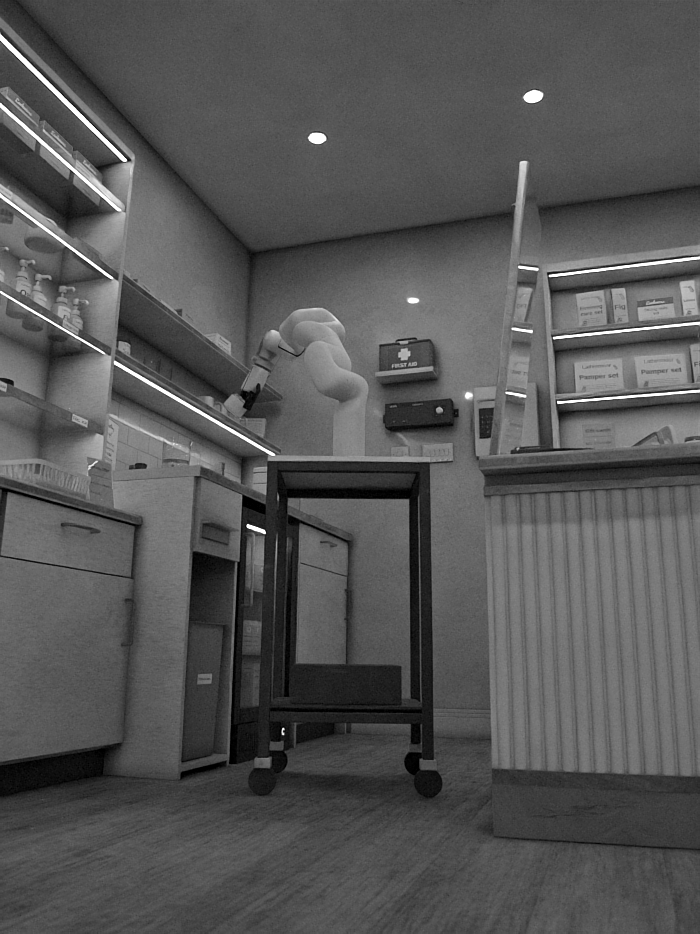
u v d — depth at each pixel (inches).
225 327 157.42
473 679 135.13
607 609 61.95
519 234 81.98
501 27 107.83
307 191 148.32
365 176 143.36
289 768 96.21
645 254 134.91
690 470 62.70
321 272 164.87
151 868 50.40
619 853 55.25
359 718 79.18
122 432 120.09
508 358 79.10
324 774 91.80
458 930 39.63
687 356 136.44
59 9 105.16
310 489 100.48
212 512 96.73
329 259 165.04
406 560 144.04
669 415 135.00
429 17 106.35
